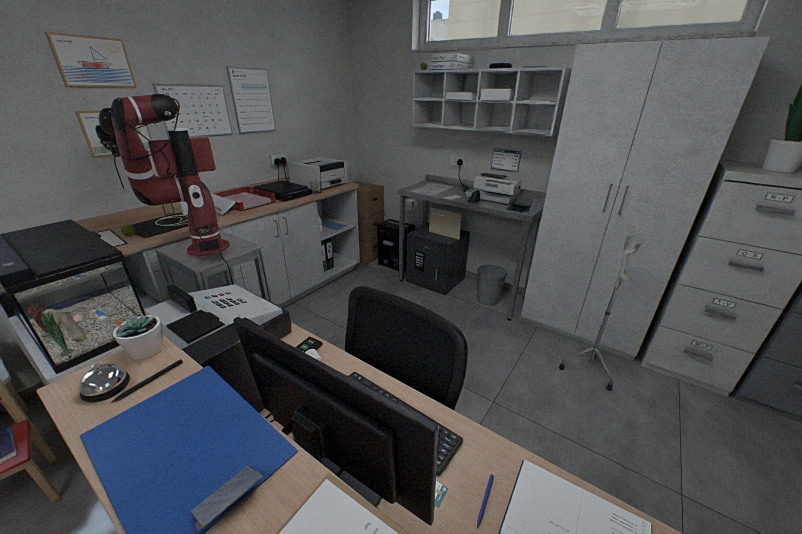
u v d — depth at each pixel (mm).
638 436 1840
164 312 1223
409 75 2973
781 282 1742
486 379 2198
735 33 1801
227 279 2215
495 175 2730
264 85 2615
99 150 1931
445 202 2683
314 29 2845
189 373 746
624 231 2063
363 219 3424
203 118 2330
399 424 587
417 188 2969
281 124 2841
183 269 1696
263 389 823
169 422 631
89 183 1946
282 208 2490
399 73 3020
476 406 2005
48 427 1823
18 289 1025
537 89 2444
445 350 1157
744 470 1674
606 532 769
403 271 3288
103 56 1836
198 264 1672
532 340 2556
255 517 495
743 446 1791
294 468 562
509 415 1952
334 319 2752
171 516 491
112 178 2026
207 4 2174
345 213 3298
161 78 2086
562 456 1732
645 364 2308
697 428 1889
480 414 1955
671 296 2071
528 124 2564
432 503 658
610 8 2146
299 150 3058
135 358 777
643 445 1792
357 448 670
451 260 2997
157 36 2013
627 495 1564
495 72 2415
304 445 708
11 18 1553
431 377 1218
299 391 703
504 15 2492
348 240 3417
